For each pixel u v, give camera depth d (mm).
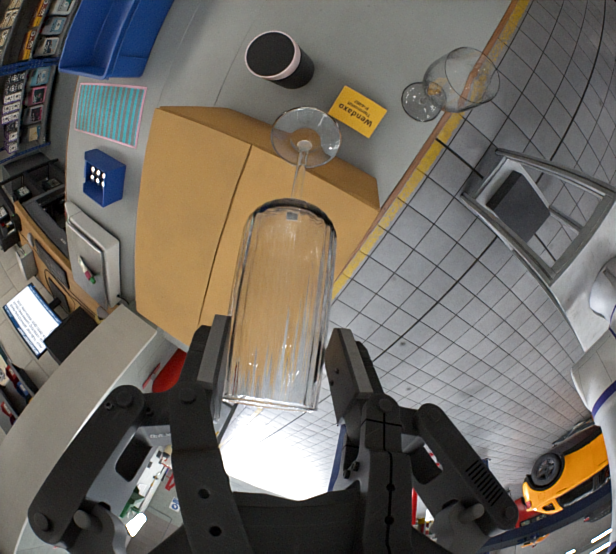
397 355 1905
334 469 2155
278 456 3857
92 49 339
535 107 792
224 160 274
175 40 343
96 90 421
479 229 1267
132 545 2892
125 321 715
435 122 349
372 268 1579
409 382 2043
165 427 57
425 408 74
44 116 1346
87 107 451
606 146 633
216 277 368
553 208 896
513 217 957
